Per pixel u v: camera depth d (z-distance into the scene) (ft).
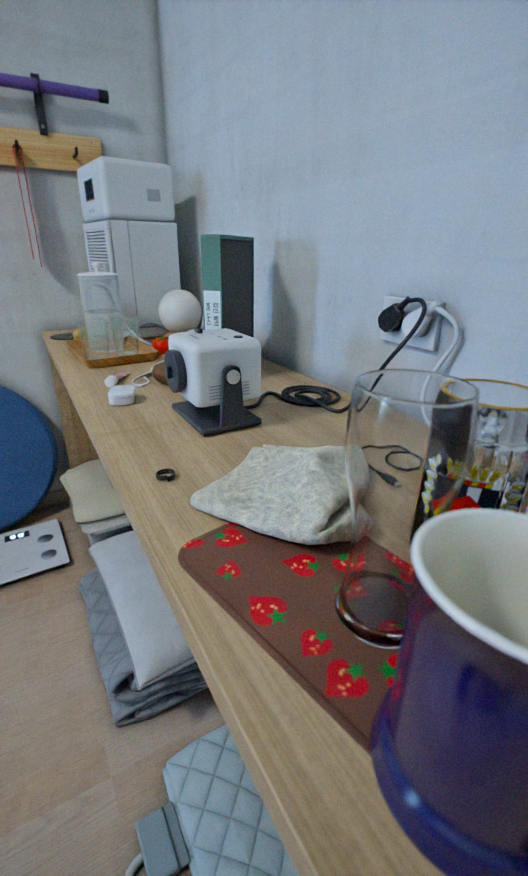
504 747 0.541
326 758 0.803
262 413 2.504
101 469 5.243
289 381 3.122
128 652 3.018
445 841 0.638
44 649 3.677
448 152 1.986
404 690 0.681
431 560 0.711
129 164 3.899
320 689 0.923
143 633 2.995
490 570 0.769
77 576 4.500
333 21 2.439
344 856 0.673
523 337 1.846
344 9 2.355
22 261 4.647
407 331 2.242
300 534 1.307
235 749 2.764
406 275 2.323
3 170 4.306
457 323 2.057
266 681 0.946
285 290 3.365
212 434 2.212
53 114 4.347
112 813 2.612
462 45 1.842
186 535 1.427
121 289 4.211
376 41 2.214
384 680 0.944
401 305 2.254
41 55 4.149
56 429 5.438
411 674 0.653
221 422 2.183
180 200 4.876
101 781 2.768
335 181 2.662
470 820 0.614
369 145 2.379
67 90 4.157
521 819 0.577
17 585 4.373
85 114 4.476
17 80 3.954
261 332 3.819
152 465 1.889
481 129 1.838
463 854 0.625
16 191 4.414
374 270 2.517
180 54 4.194
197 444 2.097
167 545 1.378
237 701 0.903
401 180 2.238
